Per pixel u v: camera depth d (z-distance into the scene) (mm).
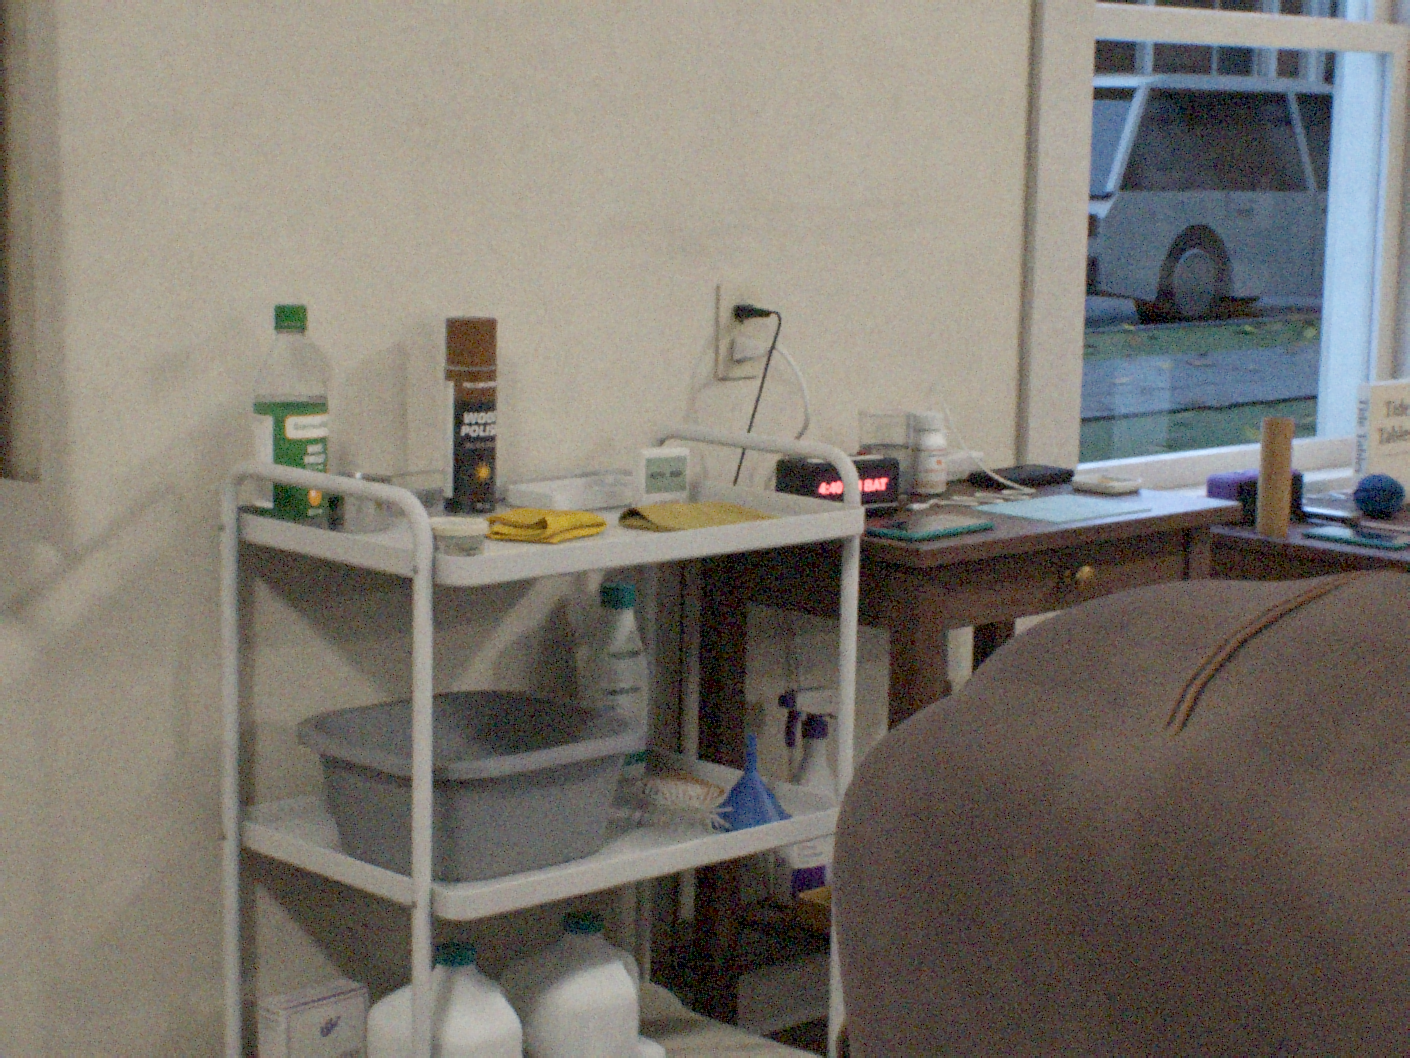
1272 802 1418
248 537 2833
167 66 2783
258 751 2965
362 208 2971
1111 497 3452
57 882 2812
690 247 3309
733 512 3025
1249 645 1520
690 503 3156
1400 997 1336
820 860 3414
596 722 2958
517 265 3129
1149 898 1471
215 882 2947
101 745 2829
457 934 3190
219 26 2819
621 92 3204
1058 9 3692
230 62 2834
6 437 2628
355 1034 2982
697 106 3288
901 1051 1709
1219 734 1488
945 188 3608
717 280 3346
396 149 2992
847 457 3007
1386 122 4444
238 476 2805
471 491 3009
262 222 2885
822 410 3500
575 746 2801
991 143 3659
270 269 2899
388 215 2996
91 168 2738
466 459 3004
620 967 2895
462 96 3045
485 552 2778
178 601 2872
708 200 3320
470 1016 2748
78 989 2845
